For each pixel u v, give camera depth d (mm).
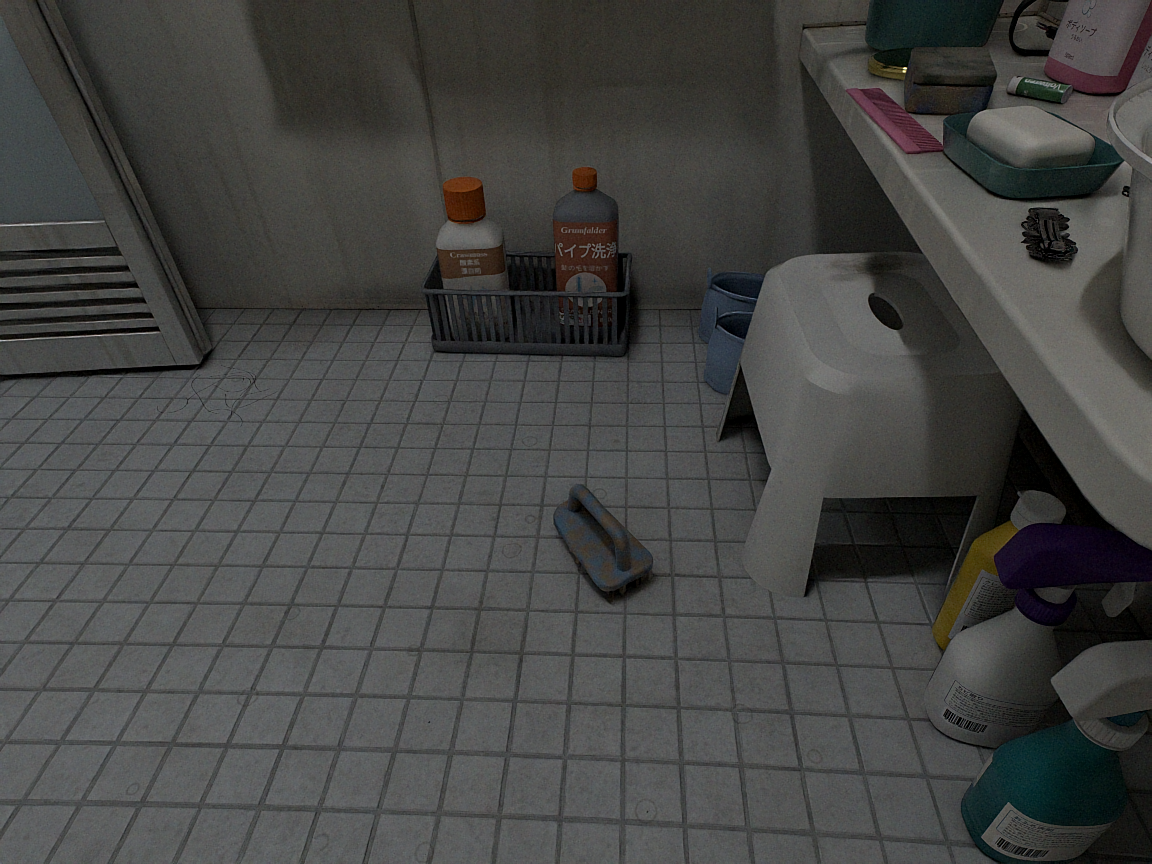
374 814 601
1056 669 561
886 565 775
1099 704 434
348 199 1100
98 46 987
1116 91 659
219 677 703
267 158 1068
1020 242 464
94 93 886
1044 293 417
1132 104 371
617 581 730
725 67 952
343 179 1081
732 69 953
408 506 867
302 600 768
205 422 1004
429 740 646
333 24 949
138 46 983
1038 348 380
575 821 592
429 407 1012
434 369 1082
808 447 656
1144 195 334
